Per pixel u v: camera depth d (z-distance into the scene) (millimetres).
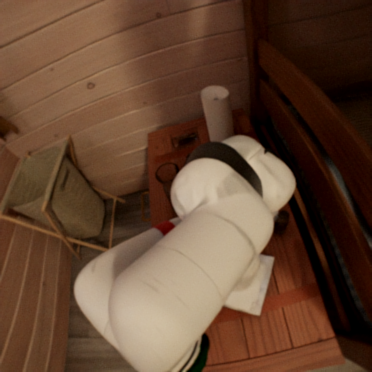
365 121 620
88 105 873
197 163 221
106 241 1306
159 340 109
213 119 748
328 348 409
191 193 206
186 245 156
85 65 720
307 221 705
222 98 678
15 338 731
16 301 782
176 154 885
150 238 305
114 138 1065
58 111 857
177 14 629
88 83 786
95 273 218
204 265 145
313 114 475
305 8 637
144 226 1308
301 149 610
